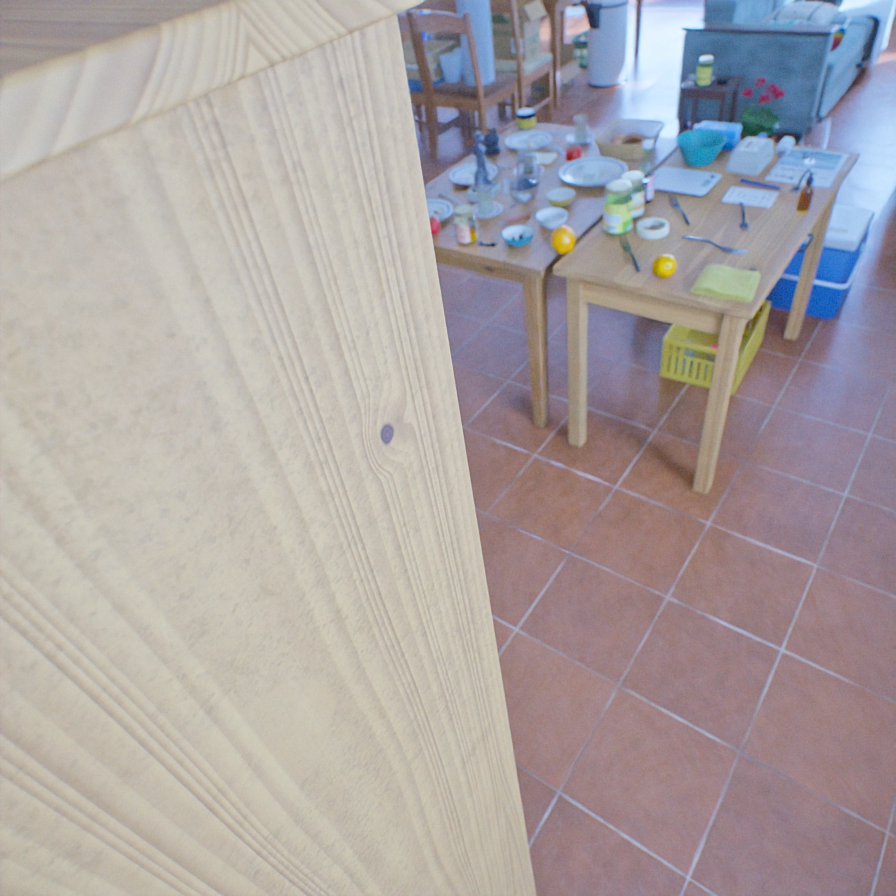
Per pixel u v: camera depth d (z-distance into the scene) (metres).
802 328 2.888
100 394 0.207
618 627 1.977
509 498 2.391
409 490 0.372
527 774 1.712
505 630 2.015
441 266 3.655
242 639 0.299
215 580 0.274
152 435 0.227
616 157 2.581
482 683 0.571
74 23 0.195
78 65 0.165
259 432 0.266
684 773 1.669
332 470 0.311
